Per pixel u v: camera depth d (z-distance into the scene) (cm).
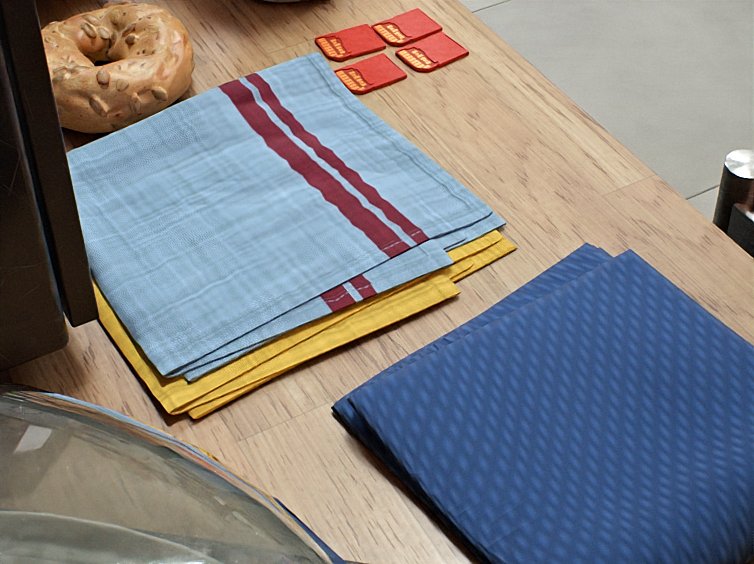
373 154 64.5
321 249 59.2
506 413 51.8
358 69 70.7
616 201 62.7
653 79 226.8
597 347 54.2
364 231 60.0
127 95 65.8
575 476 49.7
